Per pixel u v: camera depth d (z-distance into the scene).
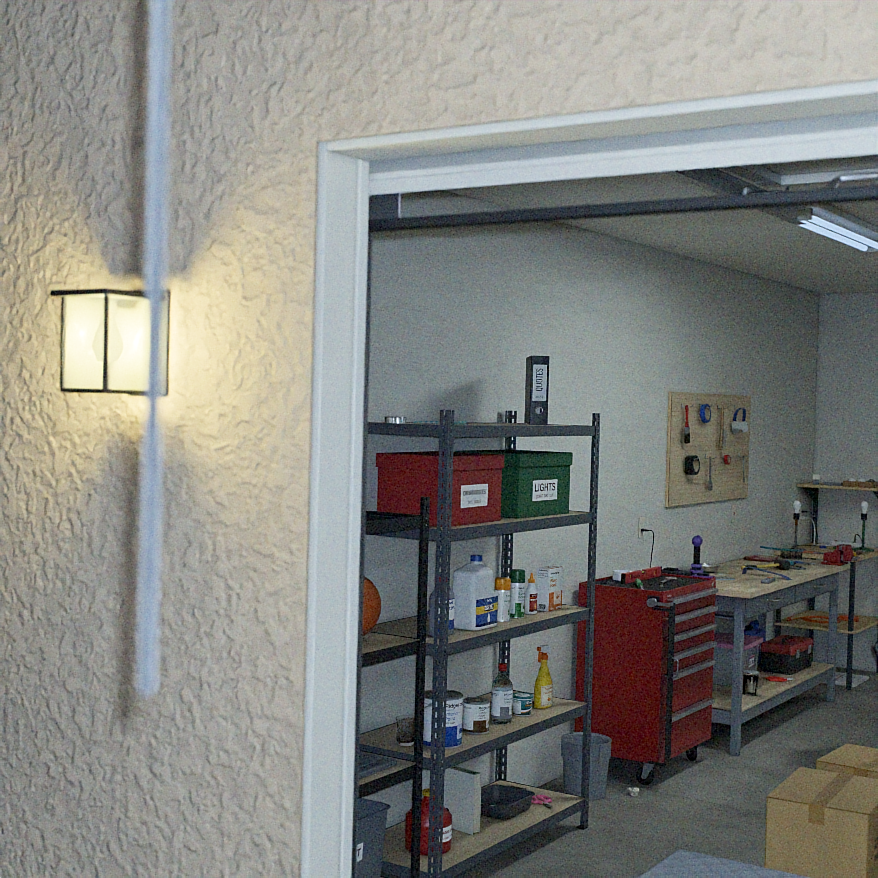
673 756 6.596
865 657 9.638
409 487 5.000
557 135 2.127
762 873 3.471
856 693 8.839
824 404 9.789
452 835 5.282
